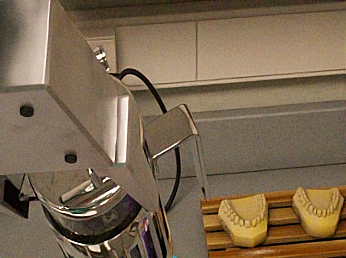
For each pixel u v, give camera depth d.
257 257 1.183
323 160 1.336
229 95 1.296
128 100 0.471
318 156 1.332
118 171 0.469
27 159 0.452
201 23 1.207
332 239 1.236
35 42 0.388
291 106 1.304
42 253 1.222
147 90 1.278
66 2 1.208
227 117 1.289
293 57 1.244
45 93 0.386
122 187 0.509
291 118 1.299
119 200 0.544
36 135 0.426
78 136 0.425
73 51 0.411
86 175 0.545
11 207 0.562
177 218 1.267
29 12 0.393
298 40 1.234
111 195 0.538
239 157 1.319
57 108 0.399
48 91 0.385
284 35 1.228
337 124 1.311
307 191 1.248
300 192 1.230
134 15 1.200
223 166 1.322
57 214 0.545
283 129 1.306
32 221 1.265
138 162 0.504
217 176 1.327
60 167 0.460
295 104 1.308
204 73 1.241
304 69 1.254
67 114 0.404
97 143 0.435
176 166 1.314
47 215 0.597
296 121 1.302
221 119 1.288
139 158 0.506
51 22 0.390
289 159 1.329
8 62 0.389
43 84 0.382
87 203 0.538
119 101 0.472
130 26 1.199
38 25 0.390
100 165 0.455
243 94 1.297
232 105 1.303
